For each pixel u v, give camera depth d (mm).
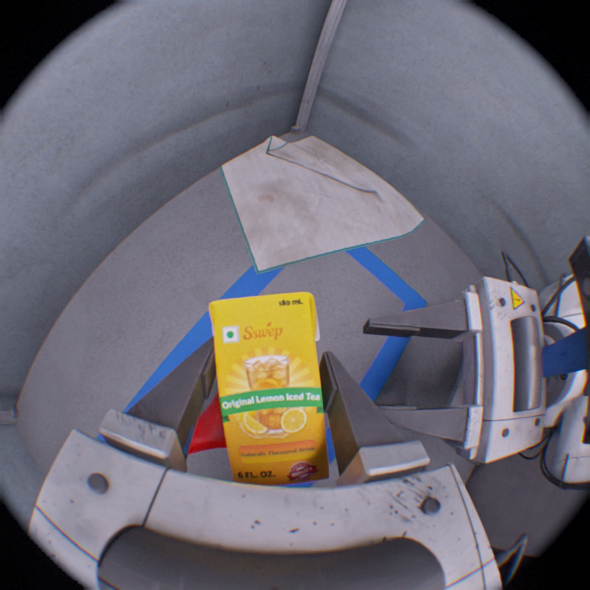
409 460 59
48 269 244
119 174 284
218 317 115
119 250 304
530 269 405
